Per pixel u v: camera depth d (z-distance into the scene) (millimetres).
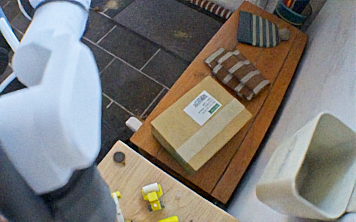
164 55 1497
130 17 1626
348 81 396
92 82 188
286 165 261
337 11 741
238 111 703
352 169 234
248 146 792
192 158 637
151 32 1569
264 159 712
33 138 122
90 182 175
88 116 162
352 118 314
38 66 197
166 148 744
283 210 287
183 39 1555
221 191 725
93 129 168
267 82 883
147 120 816
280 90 895
